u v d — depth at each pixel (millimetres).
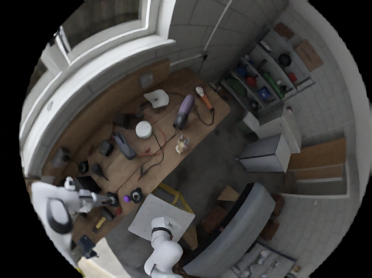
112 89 399
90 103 340
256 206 884
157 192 1023
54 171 208
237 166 1819
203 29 483
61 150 233
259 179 1943
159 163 587
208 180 1580
